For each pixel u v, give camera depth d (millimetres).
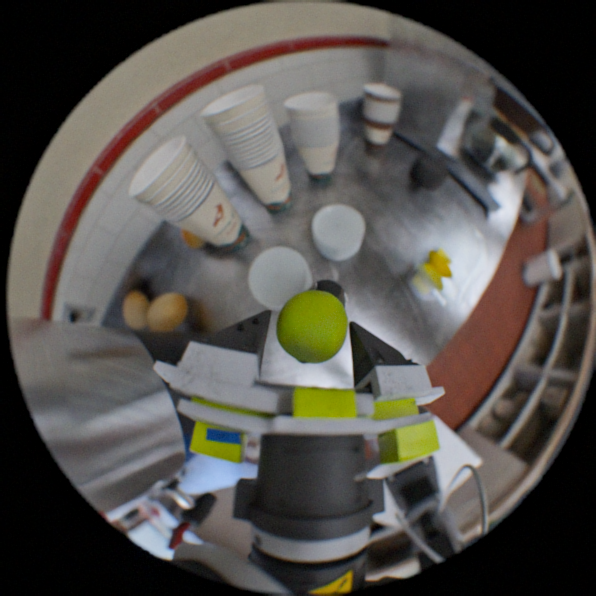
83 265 207
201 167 178
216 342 101
